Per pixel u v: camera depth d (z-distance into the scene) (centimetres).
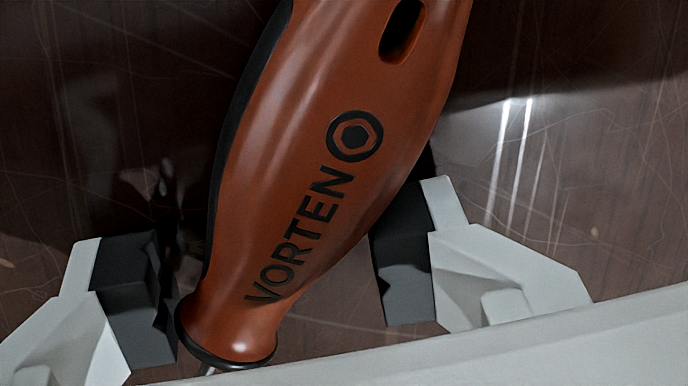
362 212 10.8
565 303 9.7
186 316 12.5
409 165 10.9
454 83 12.6
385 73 9.6
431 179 12.9
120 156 12.7
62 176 12.8
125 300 11.8
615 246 15.2
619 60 12.7
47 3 10.9
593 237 15.0
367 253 14.5
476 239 11.2
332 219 10.6
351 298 15.2
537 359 7.9
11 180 12.7
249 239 10.9
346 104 9.7
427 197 12.4
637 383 7.4
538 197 14.2
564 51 12.4
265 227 10.7
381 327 15.8
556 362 7.8
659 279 16.0
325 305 15.2
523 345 8.1
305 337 15.7
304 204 10.4
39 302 14.4
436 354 8.3
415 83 9.8
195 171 13.0
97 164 12.7
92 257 12.4
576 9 12.0
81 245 12.7
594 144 13.6
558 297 9.8
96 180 12.9
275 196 10.4
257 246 10.9
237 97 10.6
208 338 12.3
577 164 13.9
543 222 14.6
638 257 15.5
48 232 13.4
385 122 9.9
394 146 10.2
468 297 11.4
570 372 7.7
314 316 15.4
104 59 11.6
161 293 13.0
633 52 12.6
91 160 12.7
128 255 12.3
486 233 11.3
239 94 10.6
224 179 10.8
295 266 11.2
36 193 12.9
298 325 15.5
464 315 11.7
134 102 12.1
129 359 12.4
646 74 12.9
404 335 16.0
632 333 8.0
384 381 8.0
